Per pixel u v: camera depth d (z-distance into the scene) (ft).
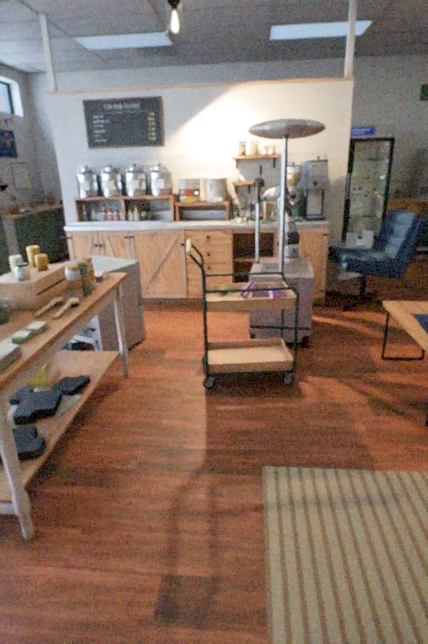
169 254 14.622
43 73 22.780
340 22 15.830
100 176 15.008
